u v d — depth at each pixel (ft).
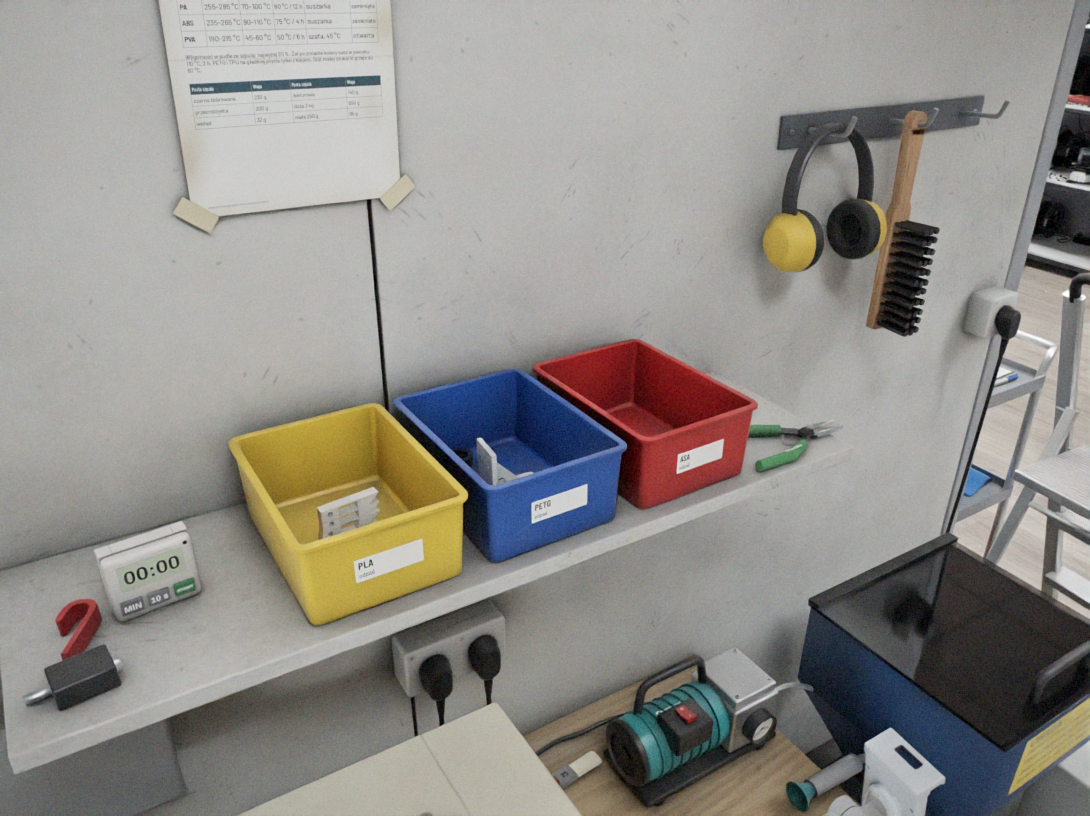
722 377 3.754
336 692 3.428
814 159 3.645
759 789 3.871
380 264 2.804
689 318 3.629
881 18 3.526
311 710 3.397
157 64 2.250
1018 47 4.059
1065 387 6.336
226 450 2.779
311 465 2.845
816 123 3.550
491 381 3.101
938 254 4.371
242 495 2.872
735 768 3.972
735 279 3.681
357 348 2.880
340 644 2.315
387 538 2.322
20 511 2.516
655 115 3.134
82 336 2.417
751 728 3.872
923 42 3.710
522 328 3.201
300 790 2.804
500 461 3.095
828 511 4.777
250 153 2.442
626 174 3.171
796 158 3.401
